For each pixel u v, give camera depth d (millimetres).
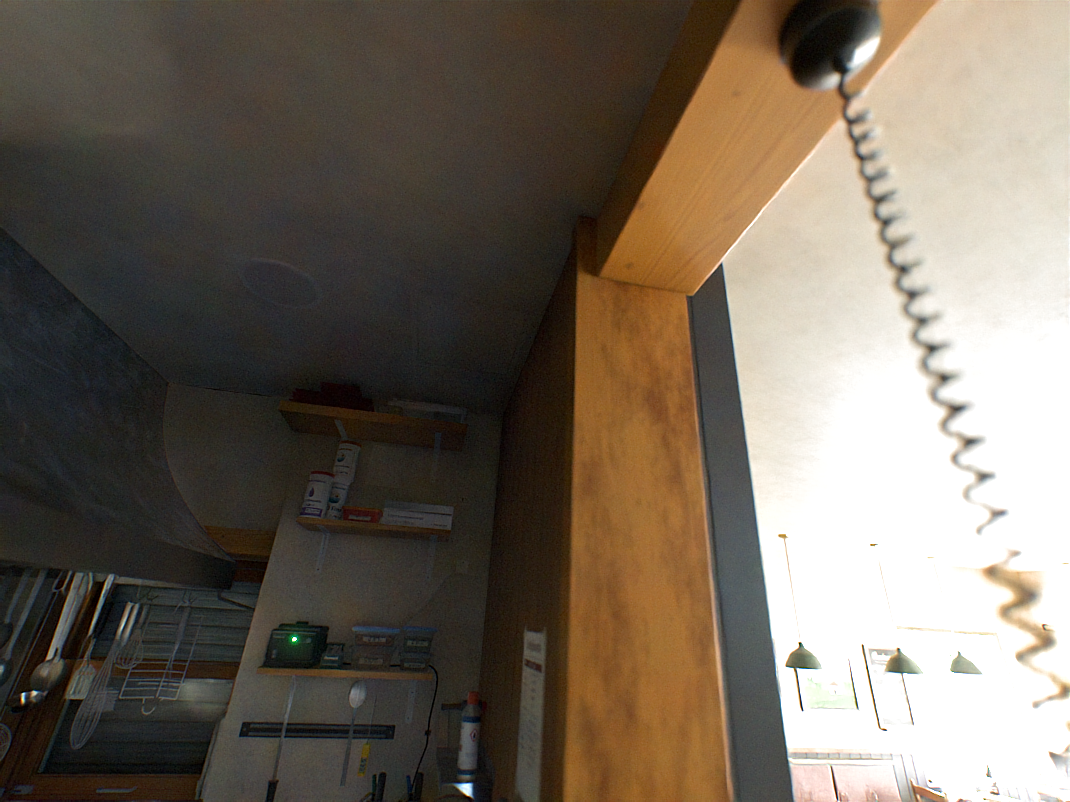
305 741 1644
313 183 1099
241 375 2033
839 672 4890
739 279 1318
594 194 1085
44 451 1171
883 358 1643
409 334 1666
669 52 811
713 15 658
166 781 1844
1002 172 981
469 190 1093
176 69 881
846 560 5433
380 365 1885
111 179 1120
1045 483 2758
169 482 1926
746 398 1975
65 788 1778
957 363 1647
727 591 879
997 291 1306
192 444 2052
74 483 1190
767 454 2567
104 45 849
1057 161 952
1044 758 294
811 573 5276
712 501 945
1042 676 311
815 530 4280
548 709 867
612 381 971
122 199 1174
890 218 461
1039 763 5069
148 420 1940
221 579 1779
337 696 1713
